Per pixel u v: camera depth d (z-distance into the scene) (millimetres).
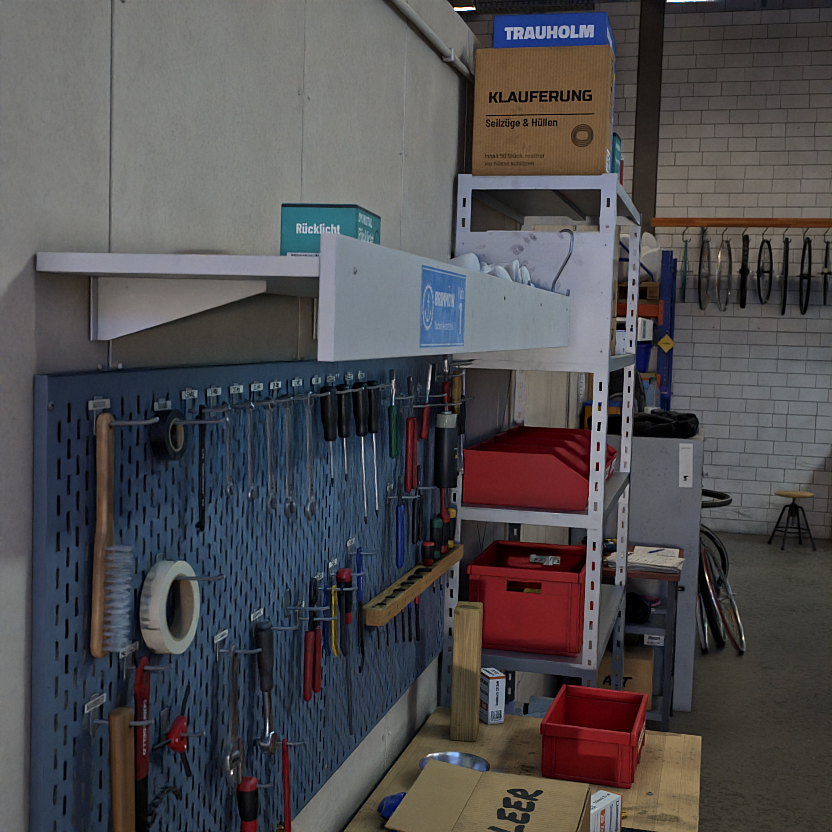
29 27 1164
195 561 1557
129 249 1380
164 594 1408
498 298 1937
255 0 1710
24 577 1199
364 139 2254
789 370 10845
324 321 1117
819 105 10647
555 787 1976
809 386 10809
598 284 2926
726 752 5217
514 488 3077
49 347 1224
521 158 2988
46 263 1185
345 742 2258
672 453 5704
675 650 5756
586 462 3445
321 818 2189
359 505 2275
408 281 1373
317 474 2023
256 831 1713
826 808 4633
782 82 10713
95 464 1326
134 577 1394
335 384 2097
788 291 10806
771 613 7873
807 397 10820
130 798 1304
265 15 1749
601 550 2966
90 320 1297
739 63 10795
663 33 11014
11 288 1154
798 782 4894
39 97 1186
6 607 1171
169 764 1510
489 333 1875
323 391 1971
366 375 2280
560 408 5315
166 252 1472
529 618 3084
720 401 11013
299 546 2001
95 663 1314
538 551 3457
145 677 1381
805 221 10323
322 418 1976
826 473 10818
